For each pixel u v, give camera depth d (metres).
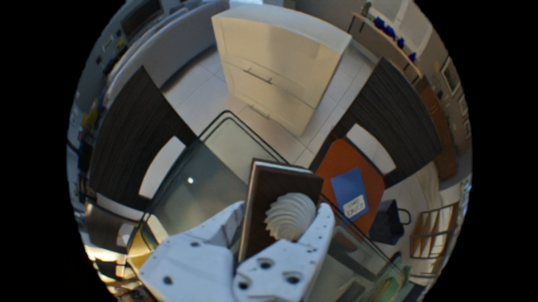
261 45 0.581
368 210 0.500
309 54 0.480
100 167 0.167
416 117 0.276
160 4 0.977
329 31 0.457
